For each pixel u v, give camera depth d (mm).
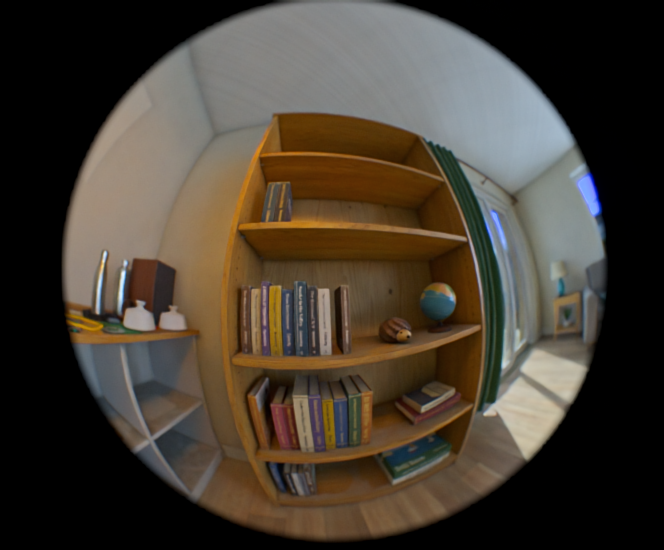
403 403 451
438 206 657
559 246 689
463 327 454
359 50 362
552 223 766
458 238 495
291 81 599
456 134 920
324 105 847
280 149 765
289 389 425
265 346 356
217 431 393
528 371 539
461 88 437
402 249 593
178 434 267
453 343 548
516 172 999
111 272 234
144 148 265
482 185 1242
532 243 1210
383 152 836
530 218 1180
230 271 352
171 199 632
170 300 500
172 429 273
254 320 376
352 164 545
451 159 883
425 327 638
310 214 733
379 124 635
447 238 484
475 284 468
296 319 386
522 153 682
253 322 375
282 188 489
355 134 714
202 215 676
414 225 812
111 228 215
